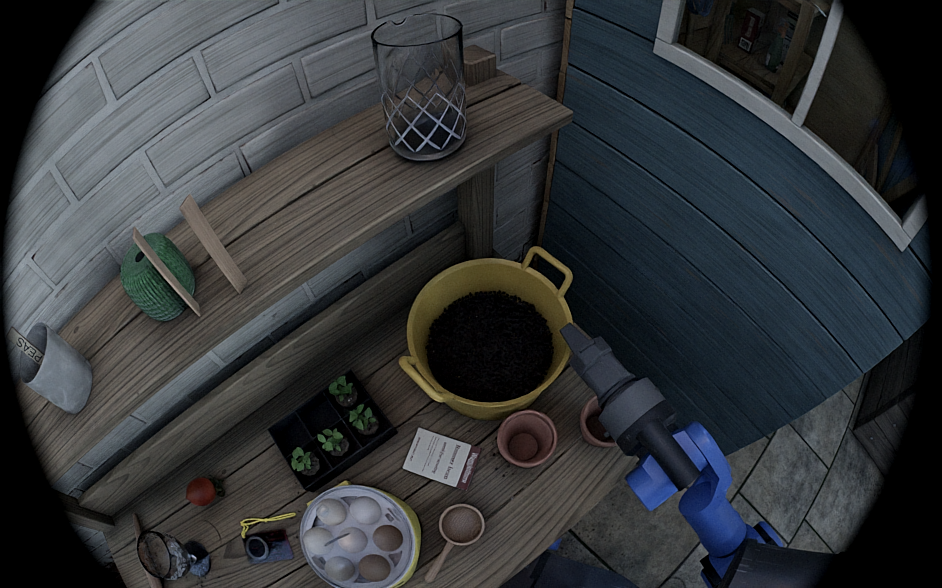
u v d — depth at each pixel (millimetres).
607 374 526
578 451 703
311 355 768
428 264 840
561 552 1299
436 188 451
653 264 852
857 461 1267
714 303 754
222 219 436
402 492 671
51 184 282
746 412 806
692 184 653
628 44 583
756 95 449
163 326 359
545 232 1132
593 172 848
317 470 649
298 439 718
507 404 601
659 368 1033
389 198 440
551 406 753
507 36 644
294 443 713
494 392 694
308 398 769
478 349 726
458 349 728
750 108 468
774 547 252
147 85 324
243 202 449
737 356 760
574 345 597
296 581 563
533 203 1107
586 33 635
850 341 481
